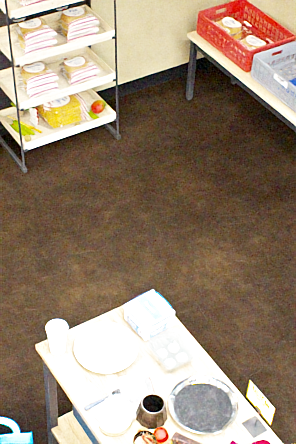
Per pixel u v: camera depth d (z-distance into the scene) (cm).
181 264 504.9
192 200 546.5
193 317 475.5
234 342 463.7
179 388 342.5
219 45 572.1
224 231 526.8
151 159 575.0
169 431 328.6
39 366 446.9
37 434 417.1
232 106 623.2
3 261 500.9
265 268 505.2
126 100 623.4
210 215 536.9
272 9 588.1
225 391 342.7
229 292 490.2
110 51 595.8
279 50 552.0
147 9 590.5
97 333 358.5
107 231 522.7
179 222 531.1
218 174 566.4
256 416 335.1
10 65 554.3
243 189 556.3
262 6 596.4
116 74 556.9
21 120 573.1
